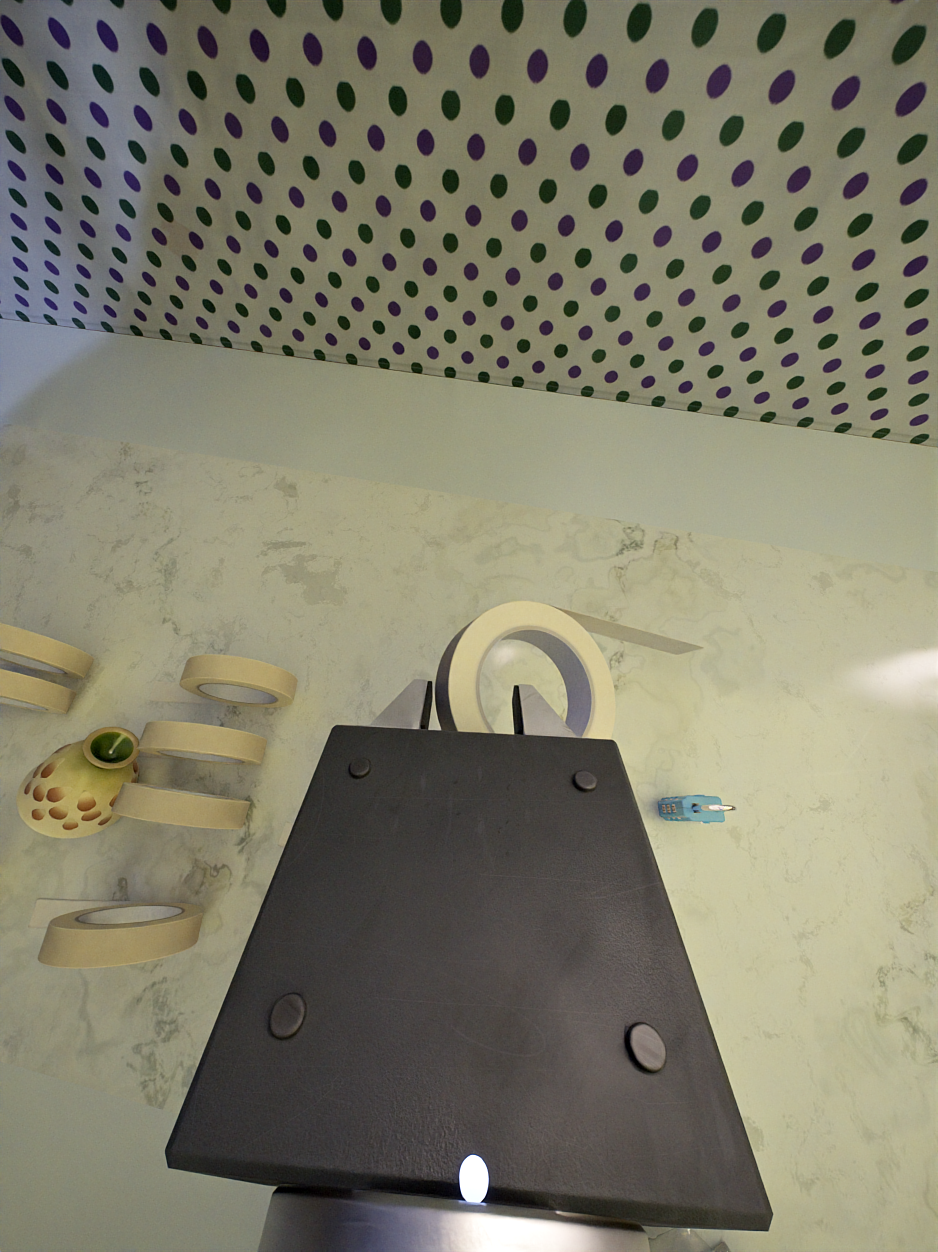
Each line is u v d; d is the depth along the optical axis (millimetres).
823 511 467
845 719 371
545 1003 74
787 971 297
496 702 376
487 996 75
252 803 341
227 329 555
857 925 308
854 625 409
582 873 92
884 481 485
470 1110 63
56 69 365
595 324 465
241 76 348
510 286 448
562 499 472
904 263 371
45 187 448
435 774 113
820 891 317
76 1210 248
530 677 385
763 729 367
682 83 309
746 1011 288
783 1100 269
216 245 467
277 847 328
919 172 323
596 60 307
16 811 337
